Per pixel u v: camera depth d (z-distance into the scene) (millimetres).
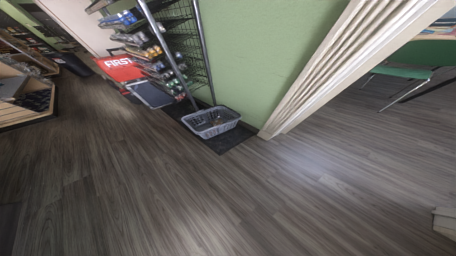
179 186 771
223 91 918
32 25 4690
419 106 1249
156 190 760
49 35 4710
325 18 304
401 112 1194
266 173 805
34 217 684
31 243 601
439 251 513
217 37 569
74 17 1264
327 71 374
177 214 659
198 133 838
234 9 427
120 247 573
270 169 824
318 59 362
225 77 767
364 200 663
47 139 1169
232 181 777
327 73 377
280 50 430
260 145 981
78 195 762
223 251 546
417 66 2062
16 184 839
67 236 614
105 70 922
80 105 1649
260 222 615
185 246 564
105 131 1213
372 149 899
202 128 1159
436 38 881
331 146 938
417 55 814
